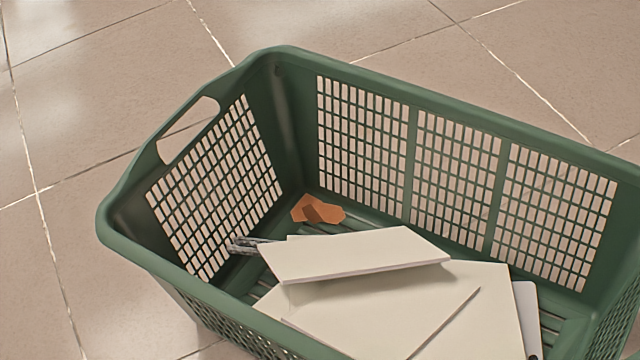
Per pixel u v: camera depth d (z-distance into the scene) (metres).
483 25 1.358
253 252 0.955
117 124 1.246
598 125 1.145
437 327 0.805
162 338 0.934
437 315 0.824
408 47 1.325
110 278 1.011
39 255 1.050
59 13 1.546
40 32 1.499
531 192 0.846
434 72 1.269
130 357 0.916
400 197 1.074
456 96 1.220
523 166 0.831
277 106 0.995
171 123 0.856
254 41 1.379
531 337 0.866
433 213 1.047
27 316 0.971
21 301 0.990
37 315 0.971
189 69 1.336
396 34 1.356
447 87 1.238
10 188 1.159
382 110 0.907
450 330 0.810
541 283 0.922
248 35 1.395
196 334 0.936
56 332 0.949
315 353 0.642
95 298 0.987
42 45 1.460
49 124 1.267
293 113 1.003
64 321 0.962
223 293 0.693
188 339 0.931
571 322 0.889
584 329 0.879
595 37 1.313
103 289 0.998
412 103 0.874
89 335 0.944
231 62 1.340
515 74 1.251
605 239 0.821
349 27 1.384
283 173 1.048
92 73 1.362
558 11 1.379
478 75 1.254
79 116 1.273
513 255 0.982
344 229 1.030
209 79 1.308
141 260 0.732
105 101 1.295
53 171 1.178
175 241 1.050
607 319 0.816
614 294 0.847
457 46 1.317
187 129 1.219
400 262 0.855
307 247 0.928
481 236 0.935
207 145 1.187
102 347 0.929
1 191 1.156
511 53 1.291
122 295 0.988
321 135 1.179
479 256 0.958
